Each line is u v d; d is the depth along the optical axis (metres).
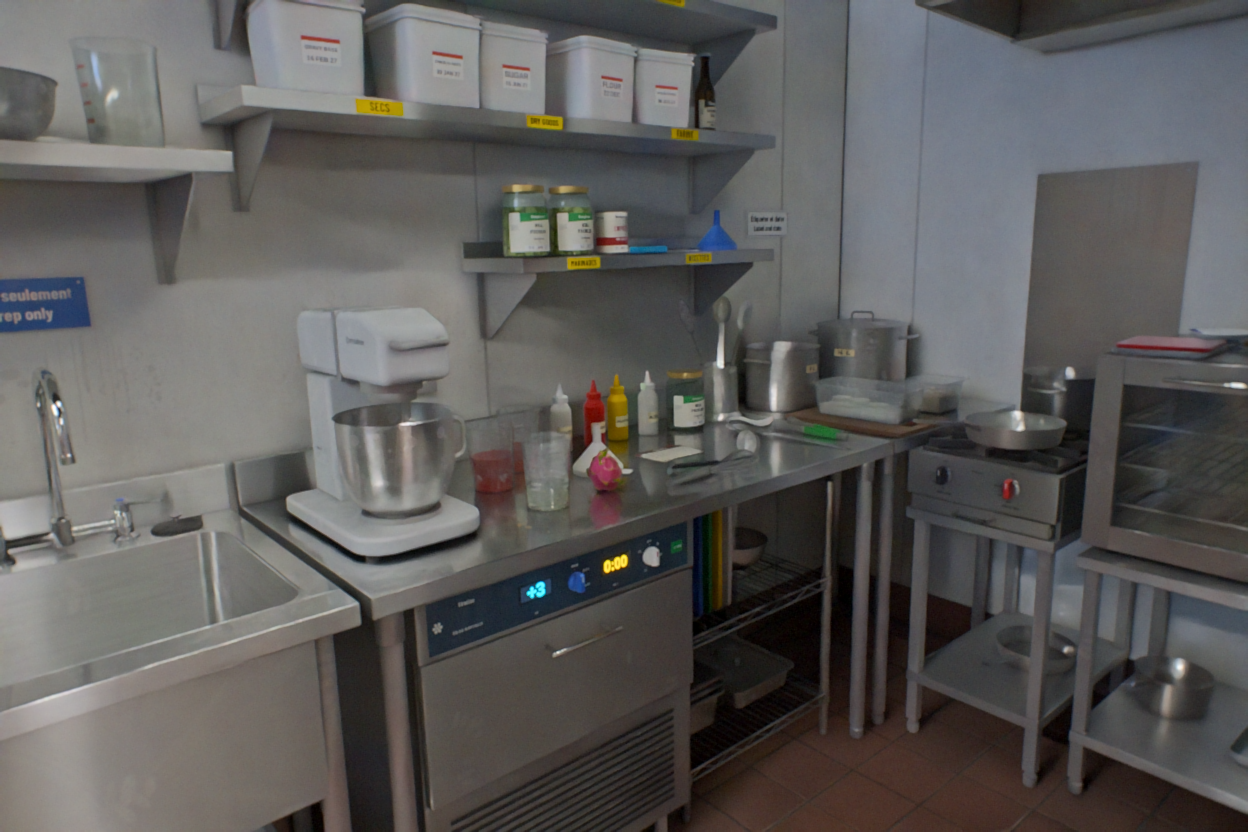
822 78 2.973
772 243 2.924
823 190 3.065
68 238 1.611
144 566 1.639
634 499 1.835
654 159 2.524
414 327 1.496
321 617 1.301
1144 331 2.444
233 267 1.805
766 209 2.879
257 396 1.874
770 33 2.771
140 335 1.711
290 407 1.925
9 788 1.072
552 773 1.737
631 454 2.225
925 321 2.963
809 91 2.938
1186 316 2.366
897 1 2.868
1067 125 2.524
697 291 2.688
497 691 1.592
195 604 1.707
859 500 2.338
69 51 1.574
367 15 1.915
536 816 1.726
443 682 1.511
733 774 2.335
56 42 1.560
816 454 2.178
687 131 2.215
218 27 1.720
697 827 2.130
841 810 2.181
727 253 2.379
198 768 1.218
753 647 2.620
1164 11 2.114
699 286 2.678
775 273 2.957
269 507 1.845
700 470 1.958
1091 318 2.546
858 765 2.369
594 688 1.755
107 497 1.692
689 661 1.939
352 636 1.703
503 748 1.621
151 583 1.650
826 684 2.474
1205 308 2.329
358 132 1.900
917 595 2.419
